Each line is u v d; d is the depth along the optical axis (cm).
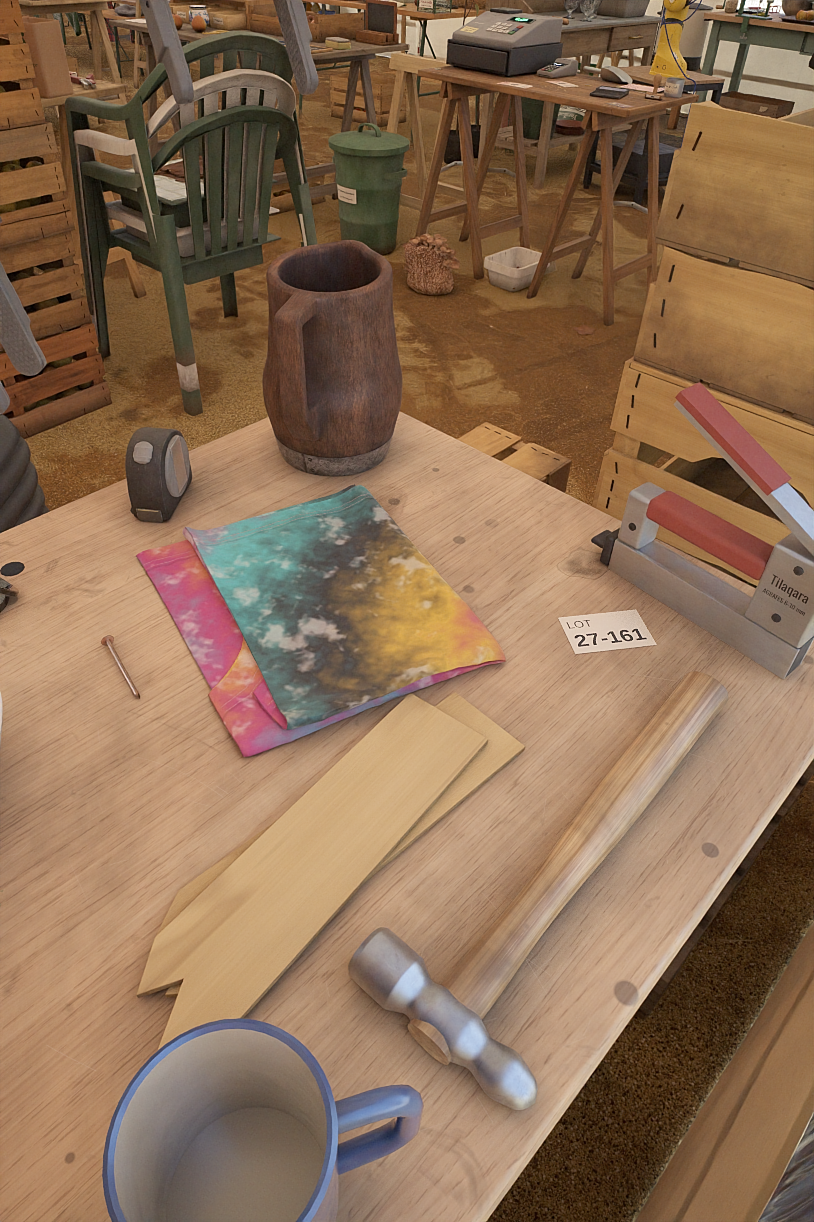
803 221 59.5
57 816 47.1
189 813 47.6
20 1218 32.7
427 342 302.4
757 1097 78.1
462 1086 37.1
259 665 55.5
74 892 43.6
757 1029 115.1
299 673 55.1
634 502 61.2
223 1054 31.2
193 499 71.7
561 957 41.8
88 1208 33.1
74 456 234.9
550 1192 104.9
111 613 60.3
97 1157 34.5
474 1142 35.4
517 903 41.8
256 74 212.2
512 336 309.3
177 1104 31.7
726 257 64.6
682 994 124.8
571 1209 103.5
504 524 70.5
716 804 49.3
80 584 62.6
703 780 50.6
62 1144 34.8
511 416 261.7
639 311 333.1
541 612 62.0
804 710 55.3
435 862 45.7
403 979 37.9
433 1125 35.9
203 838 46.4
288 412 67.0
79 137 230.6
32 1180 33.7
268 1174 33.8
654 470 78.5
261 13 388.3
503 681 56.4
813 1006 80.0
